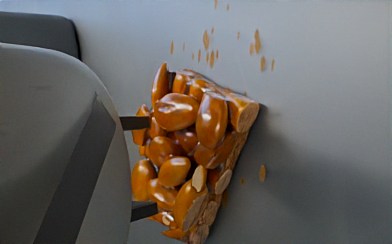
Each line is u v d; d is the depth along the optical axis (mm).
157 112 172
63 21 308
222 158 155
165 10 204
